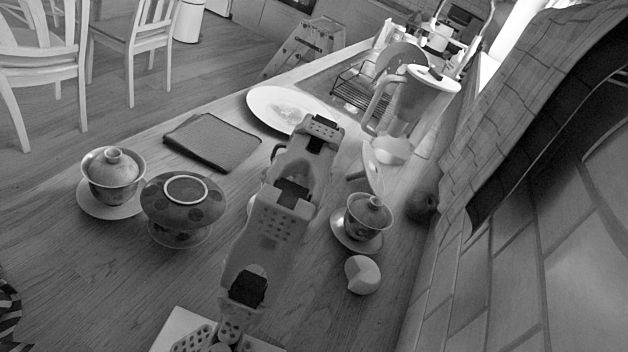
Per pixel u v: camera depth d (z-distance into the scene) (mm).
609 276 194
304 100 1023
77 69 1649
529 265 298
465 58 1406
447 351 350
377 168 834
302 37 2374
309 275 569
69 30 1462
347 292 570
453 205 399
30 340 353
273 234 291
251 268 540
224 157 705
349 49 1649
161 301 451
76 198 492
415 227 769
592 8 303
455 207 392
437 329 412
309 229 648
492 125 446
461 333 347
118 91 2294
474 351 298
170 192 467
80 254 453
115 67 2508
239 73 3127
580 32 307
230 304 362
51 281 406
